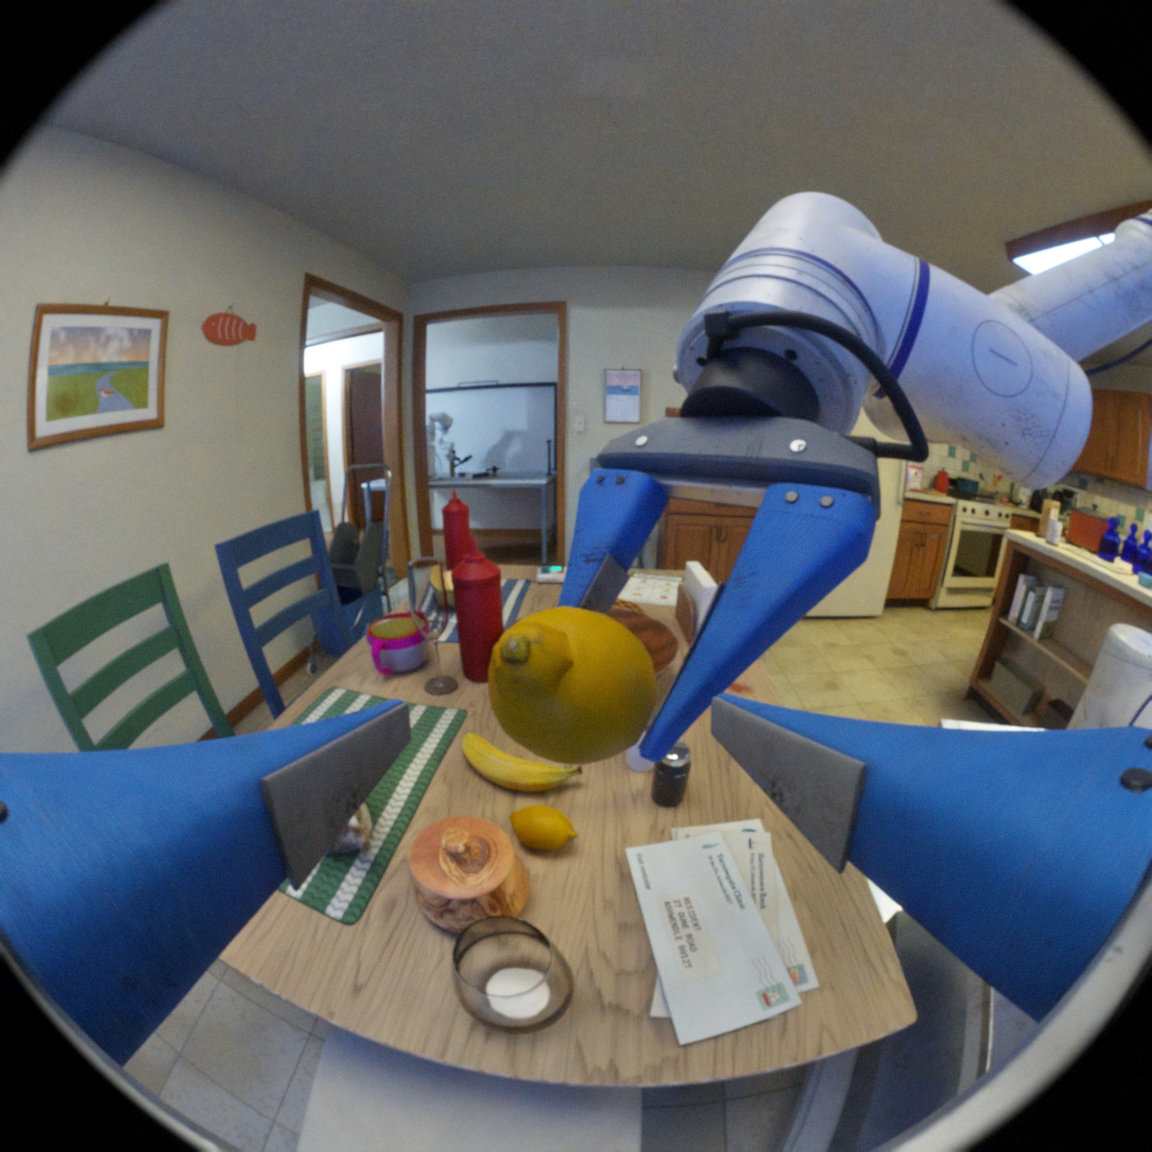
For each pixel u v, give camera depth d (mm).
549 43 583
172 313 899
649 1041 174
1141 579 557
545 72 728
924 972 335
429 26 433
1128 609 654
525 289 2783
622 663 110
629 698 109
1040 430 131
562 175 1450
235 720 1414
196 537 1256
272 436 1682
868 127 709
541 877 345
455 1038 169
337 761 55
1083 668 846
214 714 715
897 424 273
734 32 459
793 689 1879
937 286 140
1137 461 1124
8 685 332
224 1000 349
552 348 4109
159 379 928
